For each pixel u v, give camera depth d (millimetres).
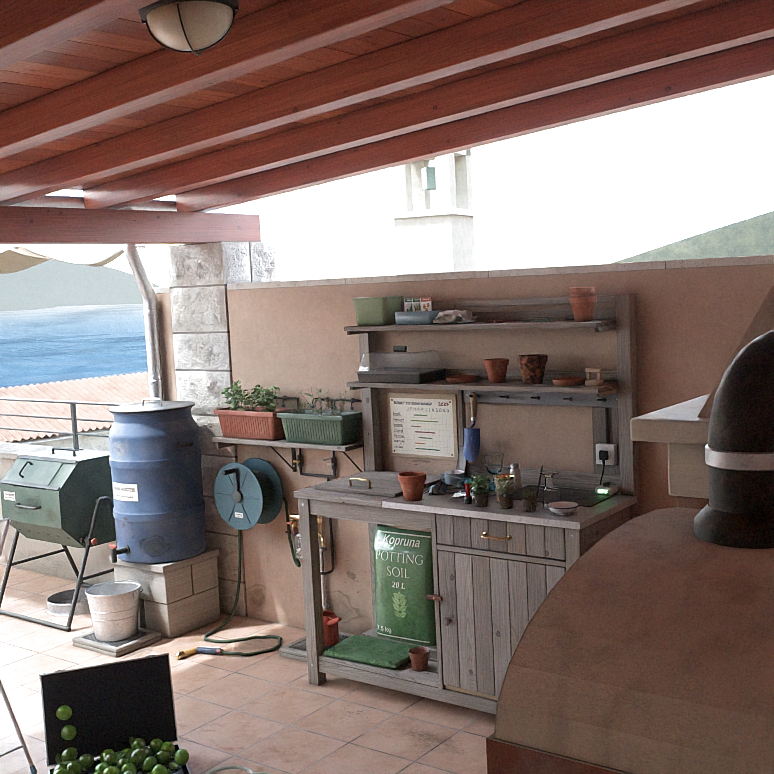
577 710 1130
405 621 4878
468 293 4750
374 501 4444
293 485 5527
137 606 5473
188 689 4813
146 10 2612
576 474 4481
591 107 4342
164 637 5546
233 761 4057
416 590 4816
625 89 4246
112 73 3284
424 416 4959
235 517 5510
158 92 3175
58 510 5751
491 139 4650
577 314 4234
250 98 3788
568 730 1128
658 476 4297
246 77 3580
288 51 2902
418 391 4976
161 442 5458
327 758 4043
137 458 5453
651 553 1323
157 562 5508
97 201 5327
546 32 3066
